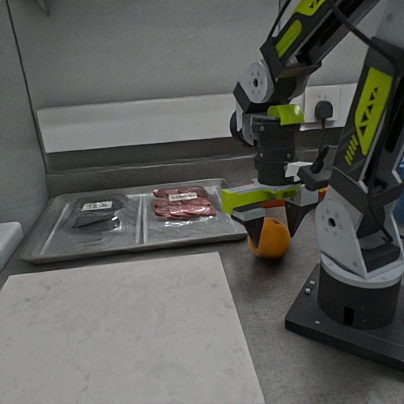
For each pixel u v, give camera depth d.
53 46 0.828
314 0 0.386
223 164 0.951
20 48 0.822
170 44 0.853
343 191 0.414
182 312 0.508
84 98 0.876
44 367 0.435
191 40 0.855
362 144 0.373
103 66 0.855
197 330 0.475
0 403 0.394
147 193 0.908
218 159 0.946
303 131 0.968
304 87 0.517
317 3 0.384
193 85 0.893
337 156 0.409
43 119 0.844
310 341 0.448
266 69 0.490
